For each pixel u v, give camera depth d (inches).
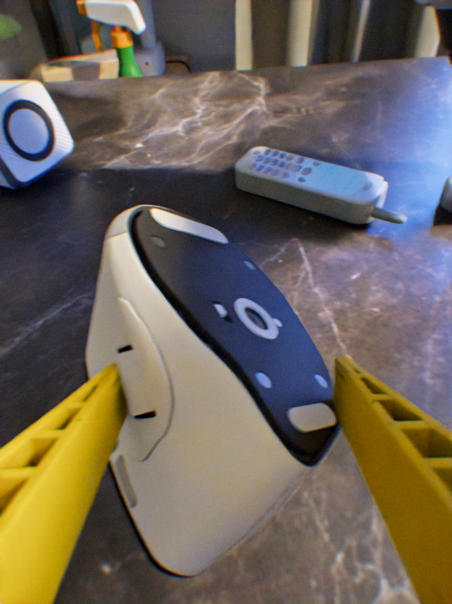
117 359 5.00
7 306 12.83
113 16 26.09
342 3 30.62
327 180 14.54
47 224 15.50
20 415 10.33
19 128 15.95
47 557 3.01
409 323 11.39
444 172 15.99
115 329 5.30
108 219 15.45
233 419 4.46
